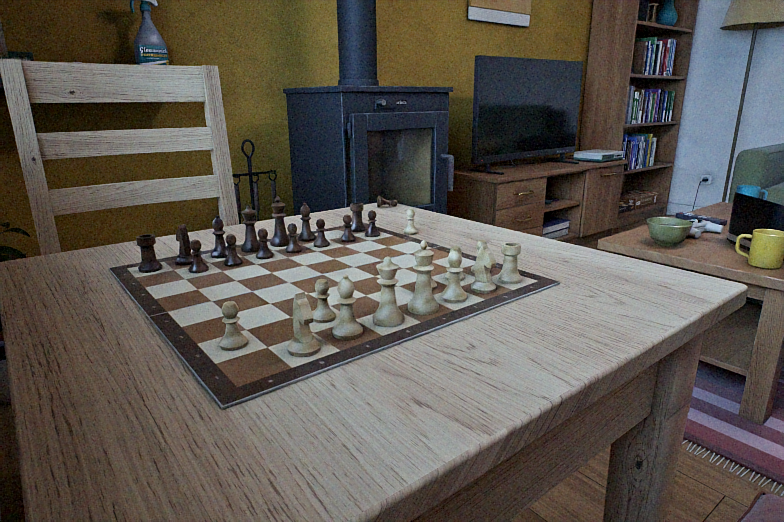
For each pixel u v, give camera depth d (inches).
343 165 69.17
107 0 66.29
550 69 110.71
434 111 75.69
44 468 9.69
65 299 18.07
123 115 70.39
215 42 75.68
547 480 15.64
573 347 14.21
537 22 118.49
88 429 10.84
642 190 159.73
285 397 11.94
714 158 143.89
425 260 15.93
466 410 11.37
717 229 67.20
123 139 42.71
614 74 128.24
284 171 87.30
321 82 87.83
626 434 20.78
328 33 86.58
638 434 20.35
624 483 21.34
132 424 10.99
